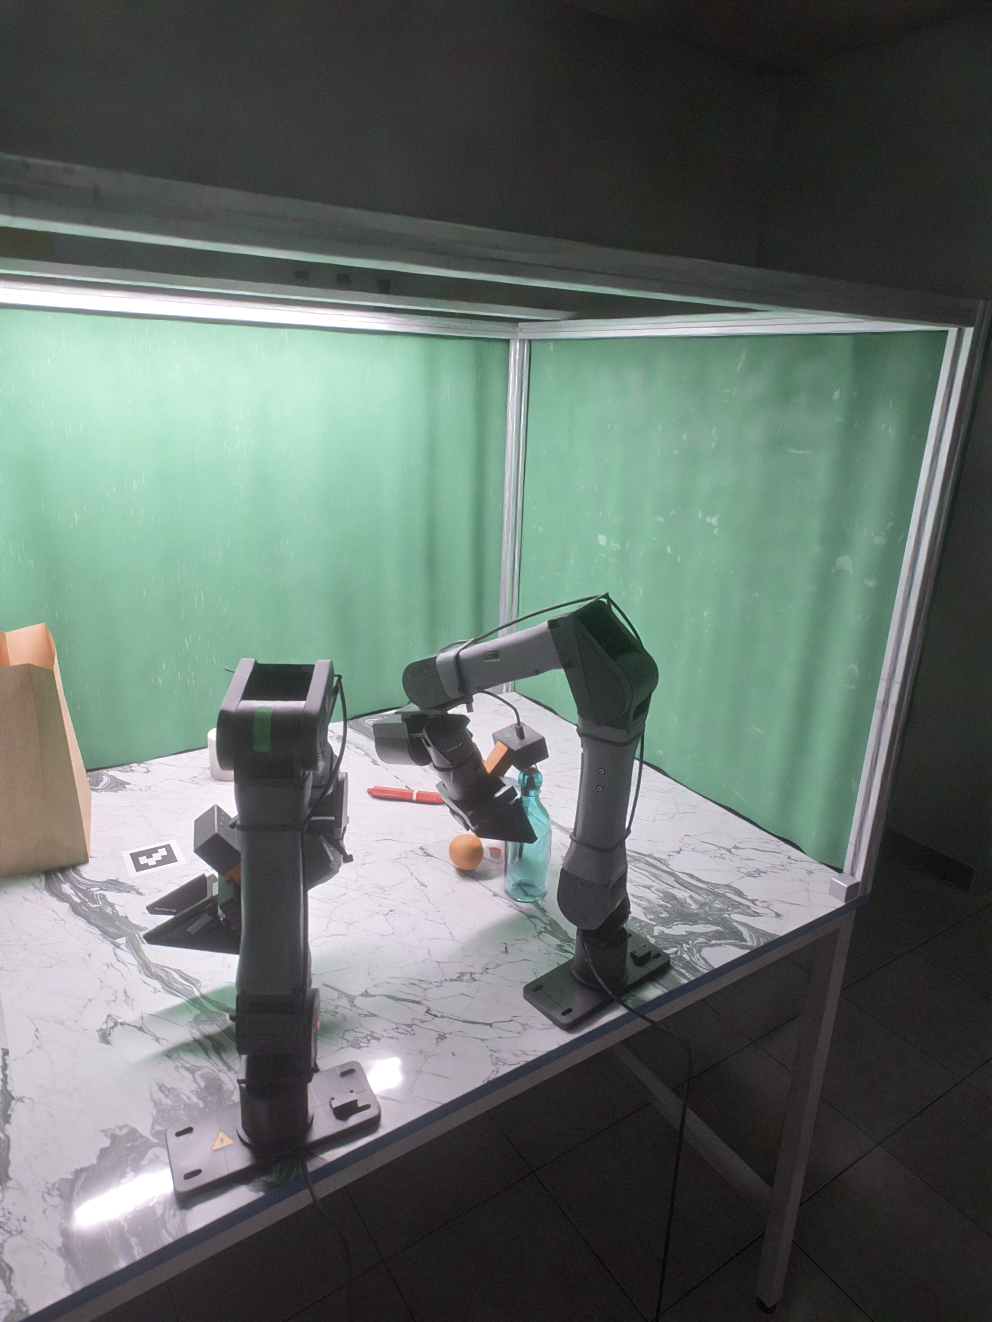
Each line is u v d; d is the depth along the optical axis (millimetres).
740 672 1364
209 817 926
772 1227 1420
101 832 1287
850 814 1235
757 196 2939
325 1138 784
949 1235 1618
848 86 2655
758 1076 1961
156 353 1350
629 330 1405
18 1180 744
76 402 1304
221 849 895
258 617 1566
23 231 1461
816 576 1218
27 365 1259
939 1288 1524
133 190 473
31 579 1351
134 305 1280
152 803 1376
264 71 1993
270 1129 762
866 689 1178
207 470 1443
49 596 1369
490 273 607
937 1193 1700
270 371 1460
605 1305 1471
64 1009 937
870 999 2221
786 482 1241
